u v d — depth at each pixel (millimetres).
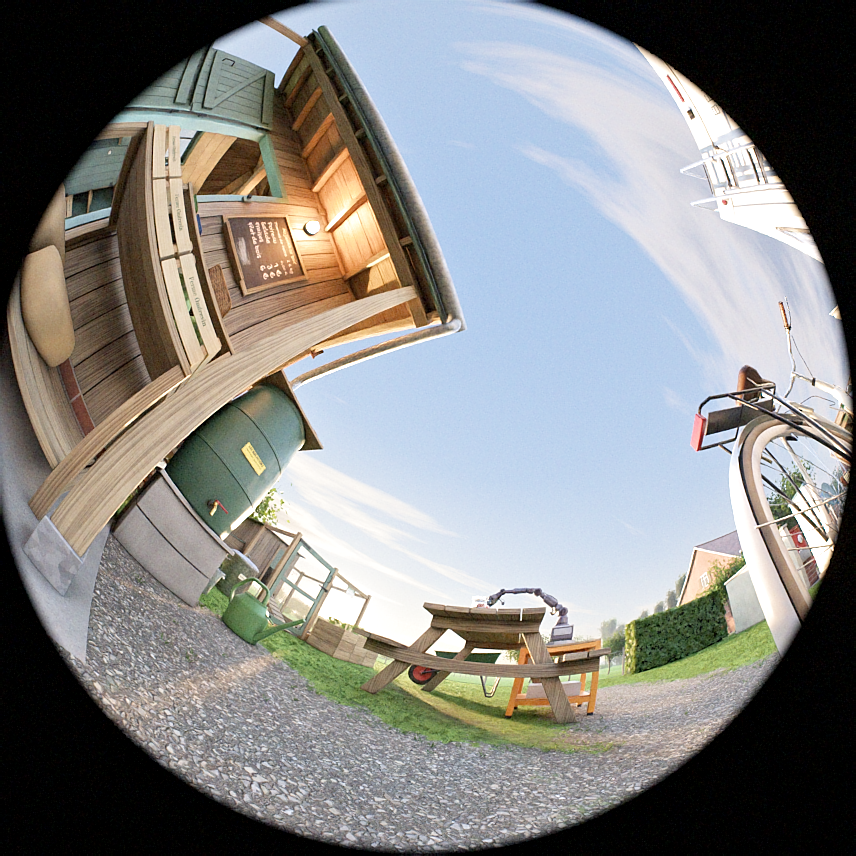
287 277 1418
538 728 368
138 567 338
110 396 392
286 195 1248
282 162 1083
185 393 338
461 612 1106
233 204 836
